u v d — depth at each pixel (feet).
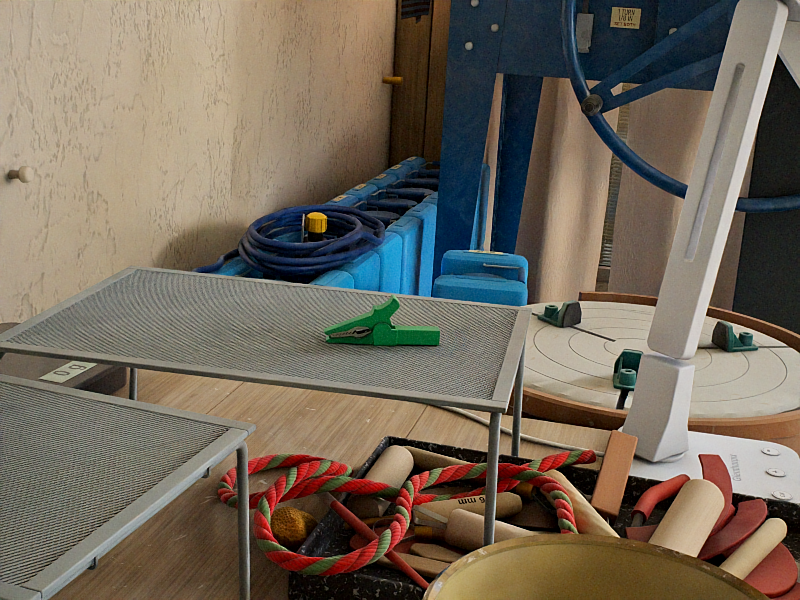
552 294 9.609
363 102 9.088
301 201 7.879
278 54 7.081
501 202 9.162
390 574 2.436
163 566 2.438
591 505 2.647
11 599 1.494
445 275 5.650
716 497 2.522
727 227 2.933
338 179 8.696
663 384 3.005
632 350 3.716
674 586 1.975
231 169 6.556
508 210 9.165
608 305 4.604
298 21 7.351
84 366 3.249
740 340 4.126
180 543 2.540
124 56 5.145
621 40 6.296
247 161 6.787
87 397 2.207
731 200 2.913
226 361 2.387
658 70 6.174
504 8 6.403
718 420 3.365
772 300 6.105
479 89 6.563
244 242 5.667
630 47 6.293
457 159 6.710
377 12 9.167
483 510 2.636
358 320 2.536
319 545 2.468
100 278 5.183
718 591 1.922
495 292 5.552
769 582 2.437
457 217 6.806
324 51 7.969
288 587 2.329
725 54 2.929
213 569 2.438
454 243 6.855
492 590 1.956
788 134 5.951
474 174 6.707
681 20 6.074
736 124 2.887
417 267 7.021
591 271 9.649
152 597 2.315
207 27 5.980
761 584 2.426
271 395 3.469
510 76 8.871
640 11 6.225
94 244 5.091
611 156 9.409
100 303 2.757
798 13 2.875
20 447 1.966
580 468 2.853
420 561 2.427
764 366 3.945
